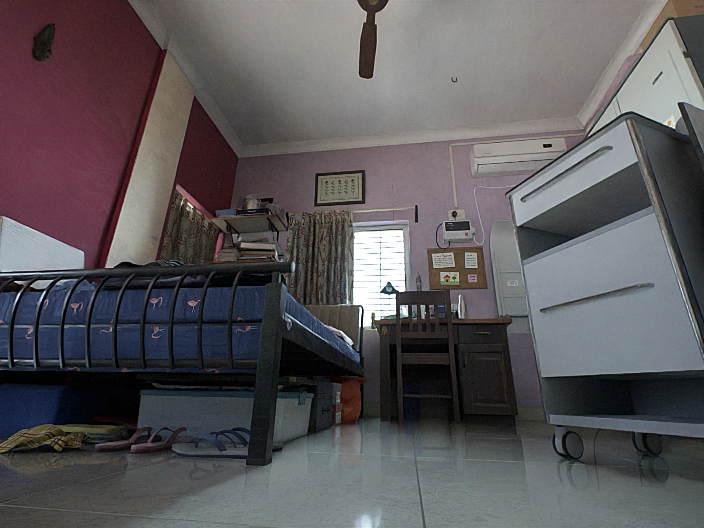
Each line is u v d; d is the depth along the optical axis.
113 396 1.374
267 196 3.925
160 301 1.054
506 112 3.560
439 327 2.492
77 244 2.070
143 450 0.929
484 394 2.299
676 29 1.714
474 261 3.295
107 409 1.351
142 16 2.650
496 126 3.726
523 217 1.227
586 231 1.285
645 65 1.908
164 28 2.799
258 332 0.979
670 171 0.919
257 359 0.910
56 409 1.183
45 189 1.894
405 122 3.717
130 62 2.532
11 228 1.681
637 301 0.850
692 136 0.810
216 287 1.059
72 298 1.107
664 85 1.772
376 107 3.532
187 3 2.624
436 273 3.309
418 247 3.440
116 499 0.531
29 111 1.825
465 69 3.103
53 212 1.933
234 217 3.481
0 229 1.632
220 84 3.307
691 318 0.741
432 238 3.452
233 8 2.651
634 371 0.834
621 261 0.898
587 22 2.696
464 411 2.294
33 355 0.983
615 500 0.582
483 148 3.486
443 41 2.864
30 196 1.816
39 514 0.460
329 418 1.792
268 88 3.339
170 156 2.871
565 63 3.028
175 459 0.855
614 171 0.948
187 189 3.161
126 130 2.473
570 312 1.010
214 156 3.644
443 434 1.568
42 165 1.882
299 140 4.014
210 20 2.740
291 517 0.469
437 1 2.575
